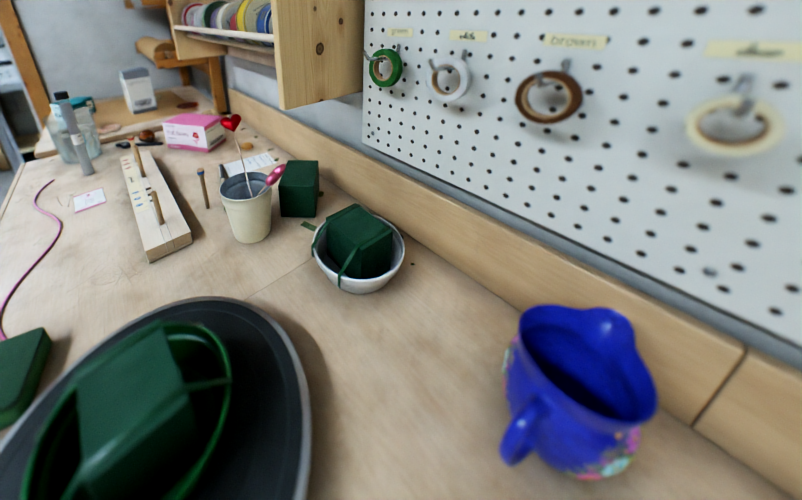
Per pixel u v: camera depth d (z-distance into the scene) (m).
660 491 0.264
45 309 0.447
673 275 0.277
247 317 0.383
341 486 0.273
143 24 1.653
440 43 0.410
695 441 0.293
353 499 0.265
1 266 0.527
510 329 0.399
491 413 0.318
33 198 0.723
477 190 0.418
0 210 0.682
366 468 0.283
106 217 0.647
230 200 0.512
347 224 0.478
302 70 0.486
